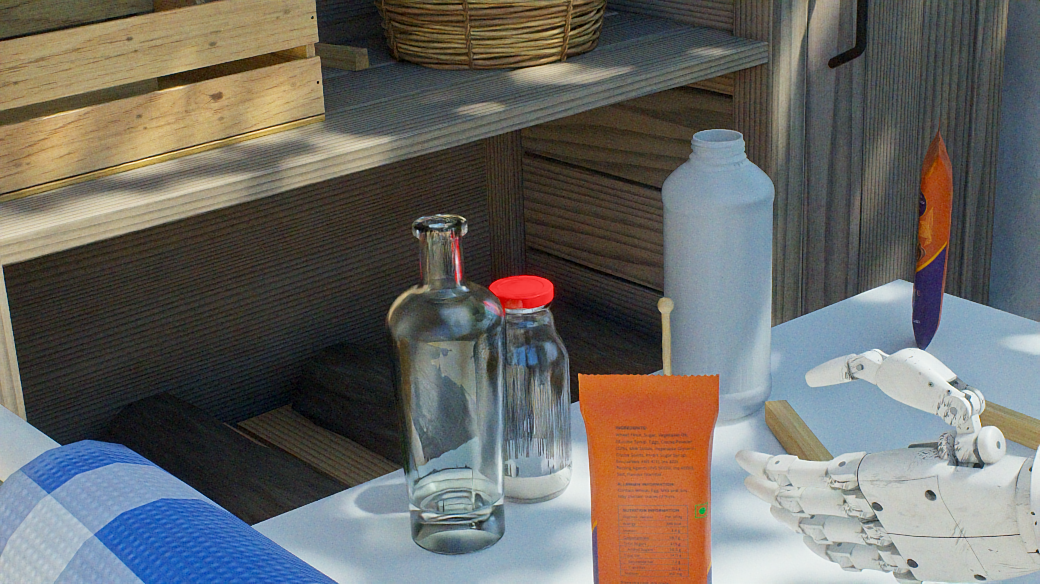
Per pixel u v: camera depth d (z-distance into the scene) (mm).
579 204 1991
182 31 1331
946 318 1488
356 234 1973
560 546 1133
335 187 1936
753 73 1698
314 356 1976
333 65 1641
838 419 1302
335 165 1356
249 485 1602
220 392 1900
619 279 1981
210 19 1347
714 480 1214
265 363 1932
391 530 1164
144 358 1822
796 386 1364
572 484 1218
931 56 1859
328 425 1841
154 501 160
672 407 909
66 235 1213
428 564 1118
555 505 1188
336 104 1504
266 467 1618
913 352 796
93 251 1749
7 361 1201
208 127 1370
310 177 1343
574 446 1276
